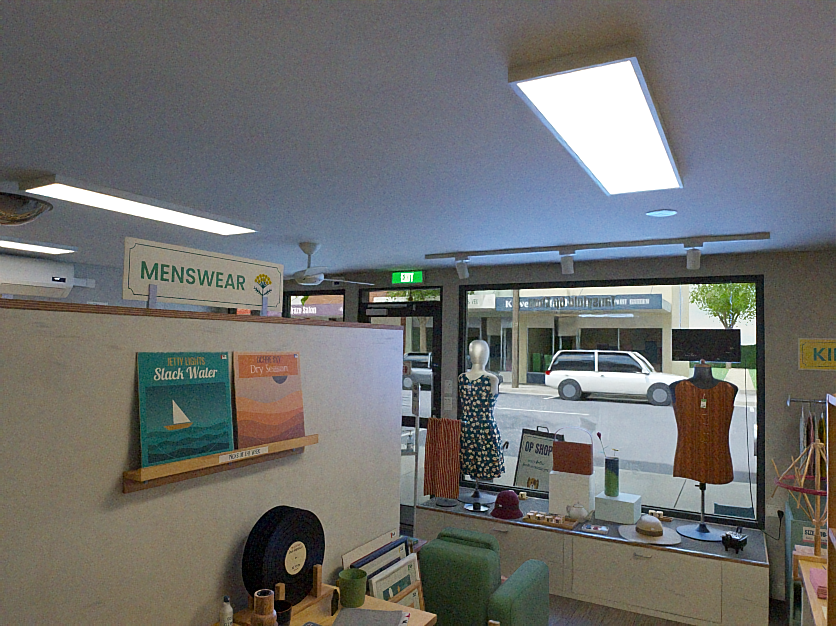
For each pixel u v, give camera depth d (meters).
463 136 1.899
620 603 3.748
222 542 1.779
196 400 1.675
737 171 2.202
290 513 1.832
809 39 1.242
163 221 3.179
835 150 1.935
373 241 3.924
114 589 1.466
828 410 1.291
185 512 1.662
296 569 1.845
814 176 2.236
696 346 4.206
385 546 2.392
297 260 4.920
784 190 2.447
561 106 1.557
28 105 1.683
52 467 1.337
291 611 1.653
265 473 1.945
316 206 2.930
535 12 1.175
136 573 1.522
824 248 3.822
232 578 1.812
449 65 1.412
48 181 2.420
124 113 1.742
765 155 2.009
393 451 2.659
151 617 1.558
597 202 2.736
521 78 1.399
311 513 1.920
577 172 2.268
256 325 1.916
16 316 1.273
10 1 1.151
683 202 2.697
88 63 1.420
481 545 2.721
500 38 1.280
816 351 3.870
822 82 1.442
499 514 4.225
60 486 1.353
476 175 2.339
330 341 2.260
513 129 1.827
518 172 2.286
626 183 2.281
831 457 1.283
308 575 1.894
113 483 1.470
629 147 1.866
